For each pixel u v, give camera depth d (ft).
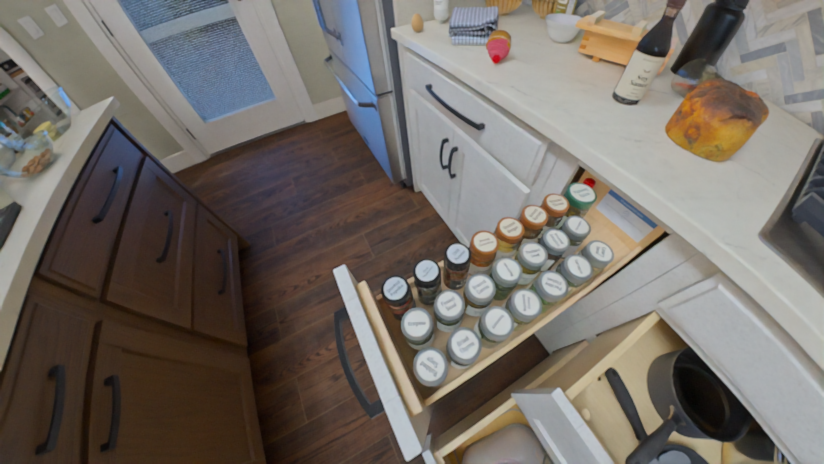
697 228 0.983
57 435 0.896
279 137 6.782
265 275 4.228
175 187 3.057
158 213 2.600
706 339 1.157
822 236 0.866
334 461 2.709
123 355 1.583
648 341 1.883
